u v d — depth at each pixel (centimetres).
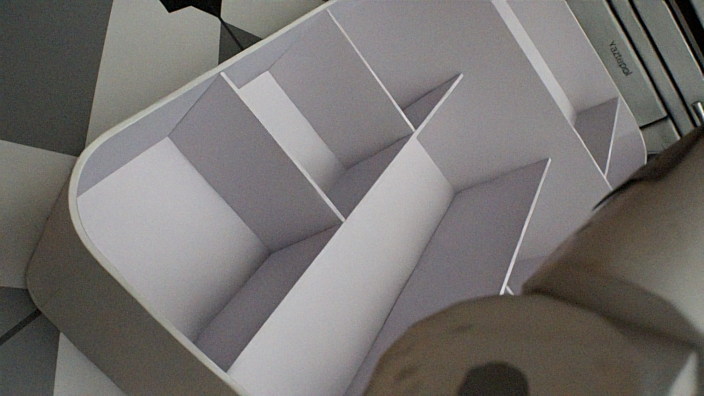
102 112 23.6
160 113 14.3
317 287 21.6
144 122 13.8
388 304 24.2
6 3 21.9
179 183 18.8
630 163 33.2
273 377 18.9
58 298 15.9
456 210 29.0
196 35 28.8
